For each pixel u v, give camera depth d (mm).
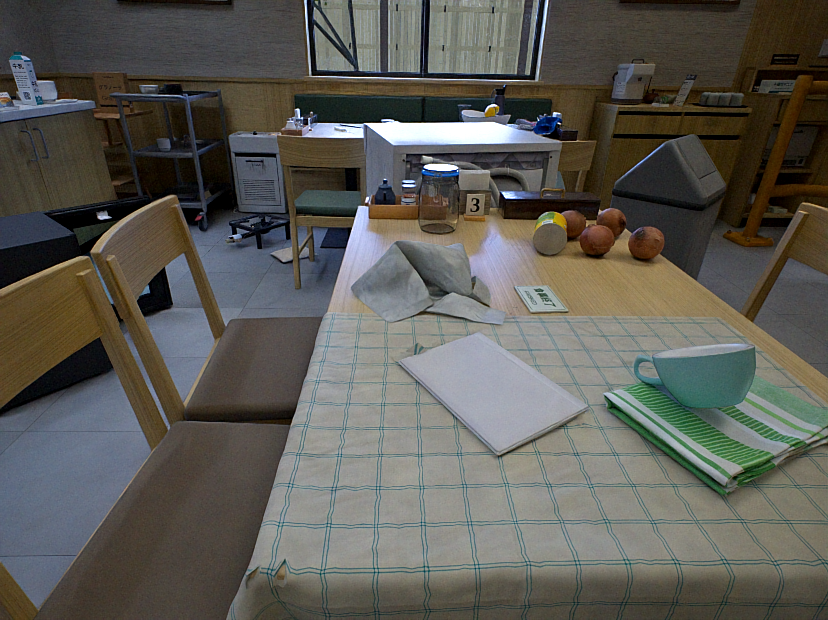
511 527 468
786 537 465
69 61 3679
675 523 477
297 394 1102
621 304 912
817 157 3619
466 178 1389
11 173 2374
